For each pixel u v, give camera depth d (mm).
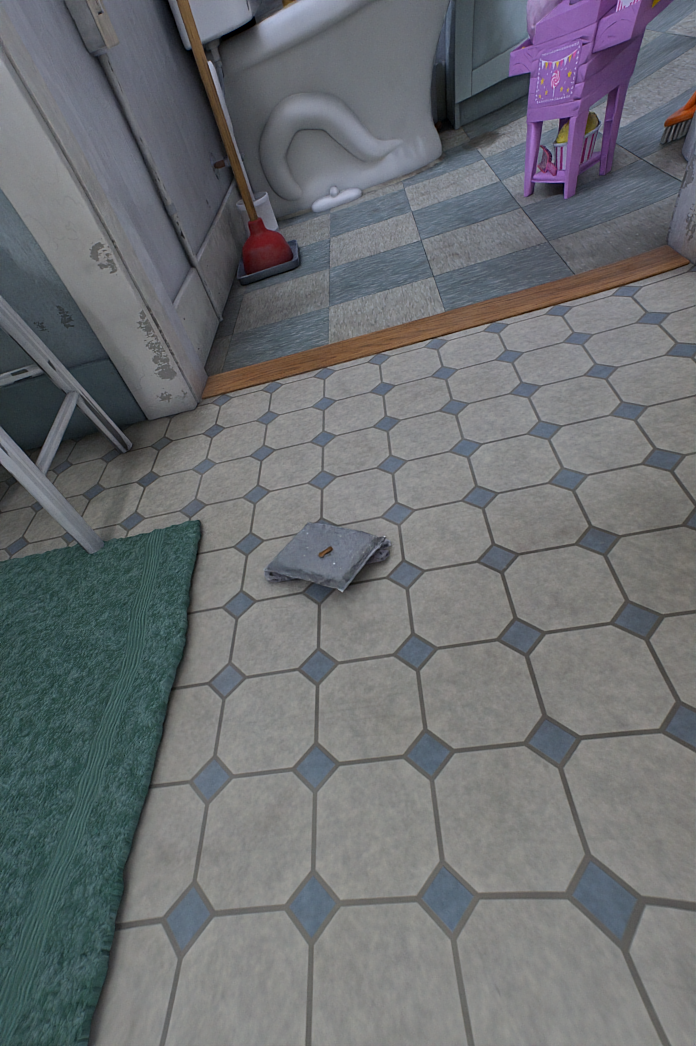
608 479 626
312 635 588
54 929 449
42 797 536
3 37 730
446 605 567
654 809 400
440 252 1224
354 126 1590
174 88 1386
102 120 972
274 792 482
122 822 488
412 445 771
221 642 617
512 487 659
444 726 480
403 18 1461
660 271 895
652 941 361
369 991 376
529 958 366
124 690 597
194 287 1186
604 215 1104
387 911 400
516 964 366
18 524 918
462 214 1346
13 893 483
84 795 523
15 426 1068
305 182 1702
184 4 1175
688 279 861
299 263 1441
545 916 376
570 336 849
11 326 798
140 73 1195
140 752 531
